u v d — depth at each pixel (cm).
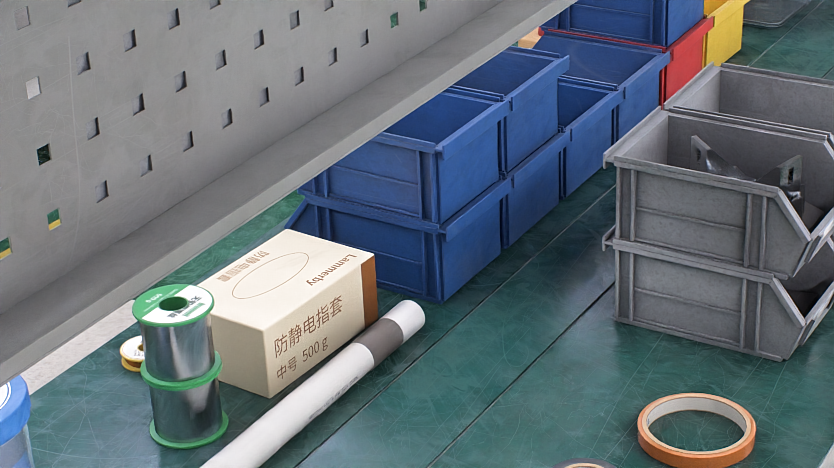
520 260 142.9
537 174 146.7
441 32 121.1
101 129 91.4
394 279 138.6
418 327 131.8
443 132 141.3
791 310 123.7
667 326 130.6
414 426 120.9
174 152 97.3
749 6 197.0
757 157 131.1
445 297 136.6
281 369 125.3
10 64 84.4
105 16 89.8
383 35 114.4
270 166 102.7
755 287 125.2
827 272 132.1
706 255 126.0
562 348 129.7
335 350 131.0
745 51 184.2
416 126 142.6
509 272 141.1
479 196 138.2
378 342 127.5
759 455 115.8
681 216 125.8
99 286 89.8
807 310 131.3
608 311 134.5
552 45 170.9
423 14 118.4
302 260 131.8
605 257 142.7
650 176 126.0
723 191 123.2
